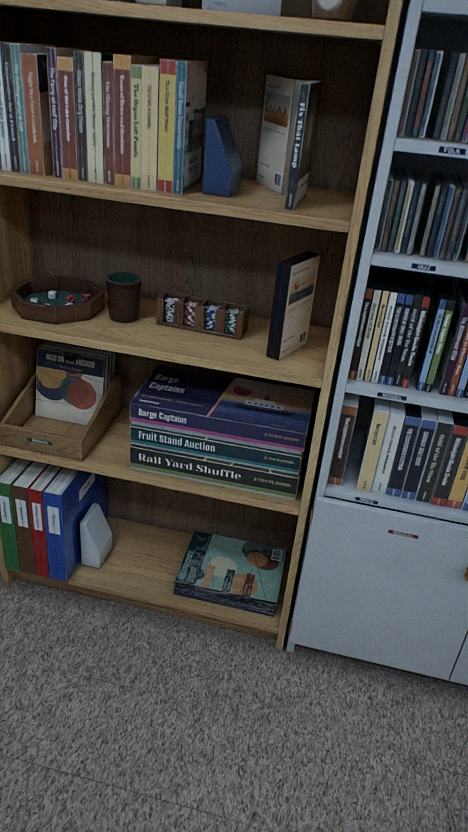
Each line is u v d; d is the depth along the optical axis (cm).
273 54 125.3
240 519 184.7
